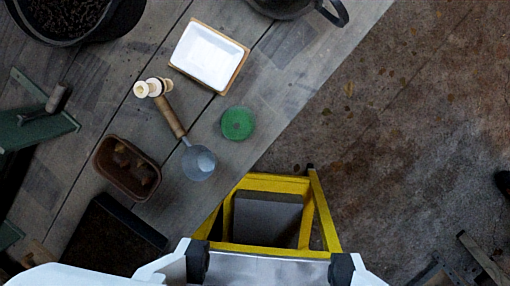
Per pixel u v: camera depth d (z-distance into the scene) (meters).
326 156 1.456
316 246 1.586
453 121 1.363
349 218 1.531
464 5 1.222
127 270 0.641
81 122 0.601
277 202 1.188
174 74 0.562
